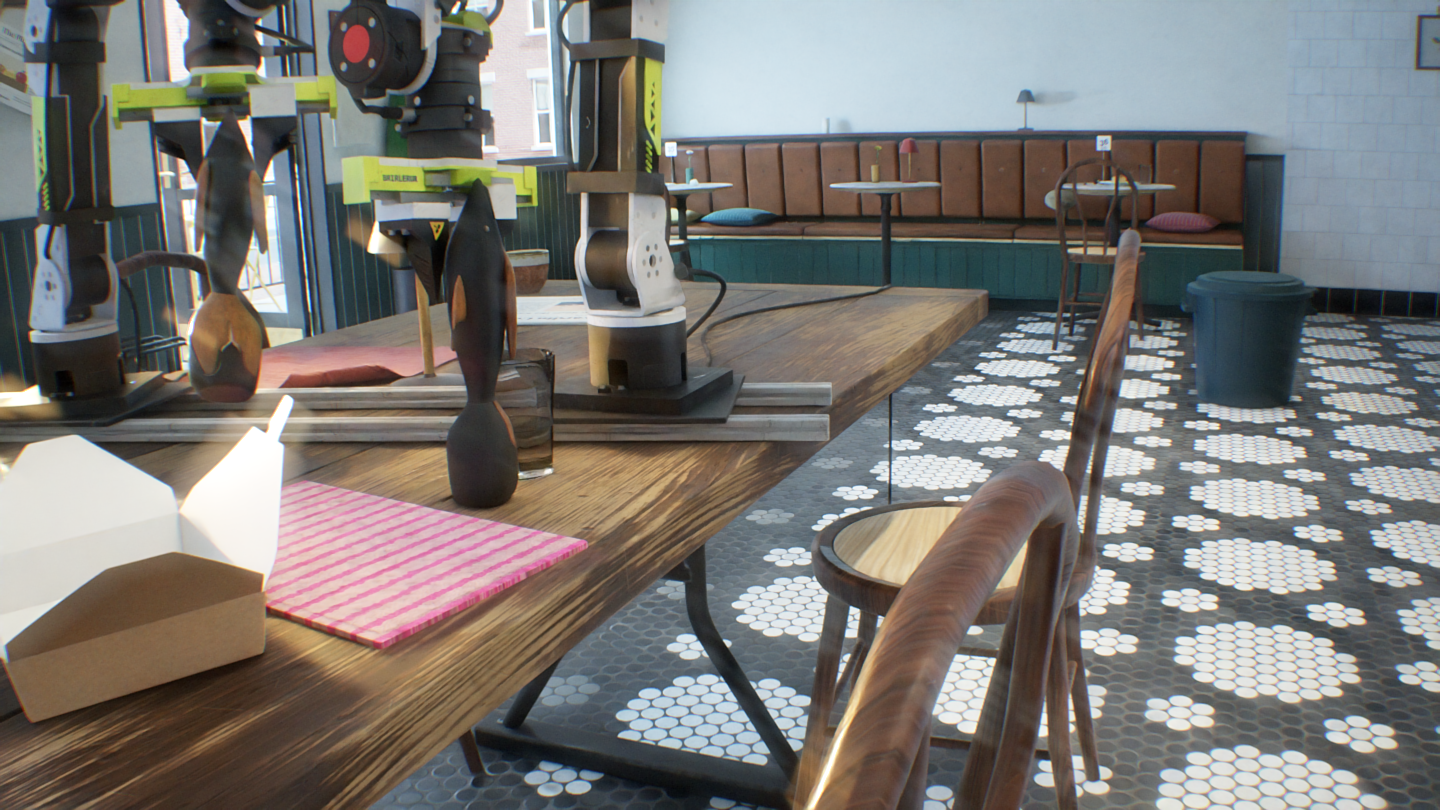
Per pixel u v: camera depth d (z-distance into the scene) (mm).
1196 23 6204
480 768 1923
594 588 758
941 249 6602
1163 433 3889
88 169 1121
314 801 518
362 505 885
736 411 1165
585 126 1049
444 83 822
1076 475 1360
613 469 978
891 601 1475
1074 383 4691
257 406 1245
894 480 3478
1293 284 4056
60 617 531
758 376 1328
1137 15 6322
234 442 1111
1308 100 6064
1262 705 2024
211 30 903
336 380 1344
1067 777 1483
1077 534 551
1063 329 5946
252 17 951
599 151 1050
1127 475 3436
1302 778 1777
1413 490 3173
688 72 7498
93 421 1106
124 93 894
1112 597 2548
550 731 1980
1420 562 2639
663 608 2595
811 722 1588
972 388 4658
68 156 1093
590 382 1122
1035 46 6595
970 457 3689
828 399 1170
